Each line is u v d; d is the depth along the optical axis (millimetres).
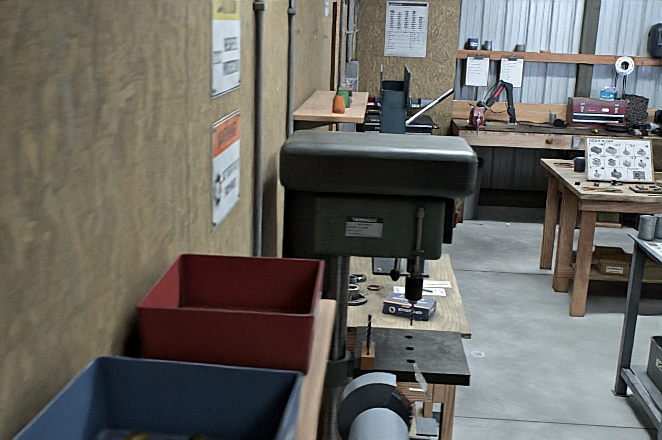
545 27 7850
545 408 3896
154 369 698
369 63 7917
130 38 825
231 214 1461
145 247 917
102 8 738
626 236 7254
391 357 2002
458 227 7362
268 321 822
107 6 751
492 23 7874
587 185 5099
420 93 7958
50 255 647
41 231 627
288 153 1822
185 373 695
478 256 6450
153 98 920
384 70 7925
